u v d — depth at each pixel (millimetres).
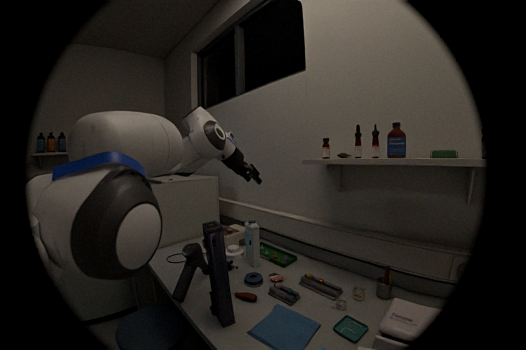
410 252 609
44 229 155
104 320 1468
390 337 429
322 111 869
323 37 829
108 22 1432
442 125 559
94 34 1549
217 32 1476
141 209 191
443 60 523
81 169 196
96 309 1382
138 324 821
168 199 1099
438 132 569
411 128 628
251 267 876
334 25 785
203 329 527
